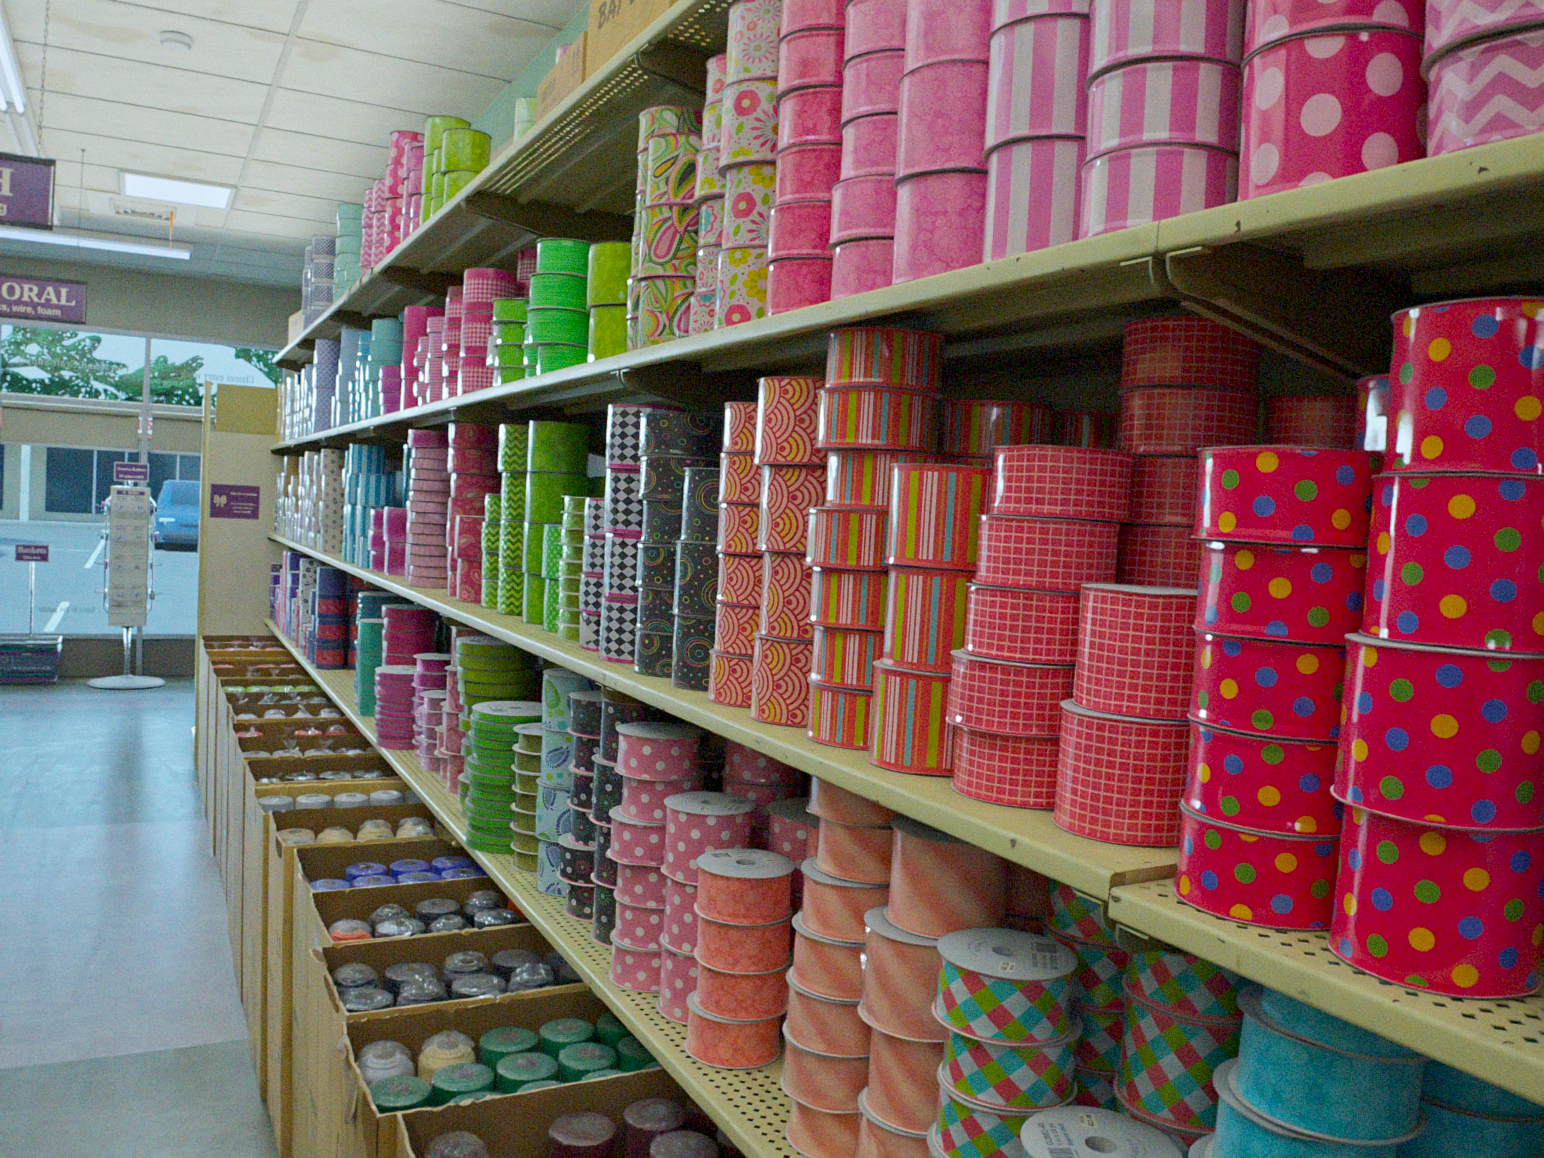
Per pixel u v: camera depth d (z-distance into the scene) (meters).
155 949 3.857
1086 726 0.969
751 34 1.448
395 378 3.570
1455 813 0.667
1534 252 0.841
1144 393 1.118
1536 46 0.619
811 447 1.381
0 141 5.551
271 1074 2.838
